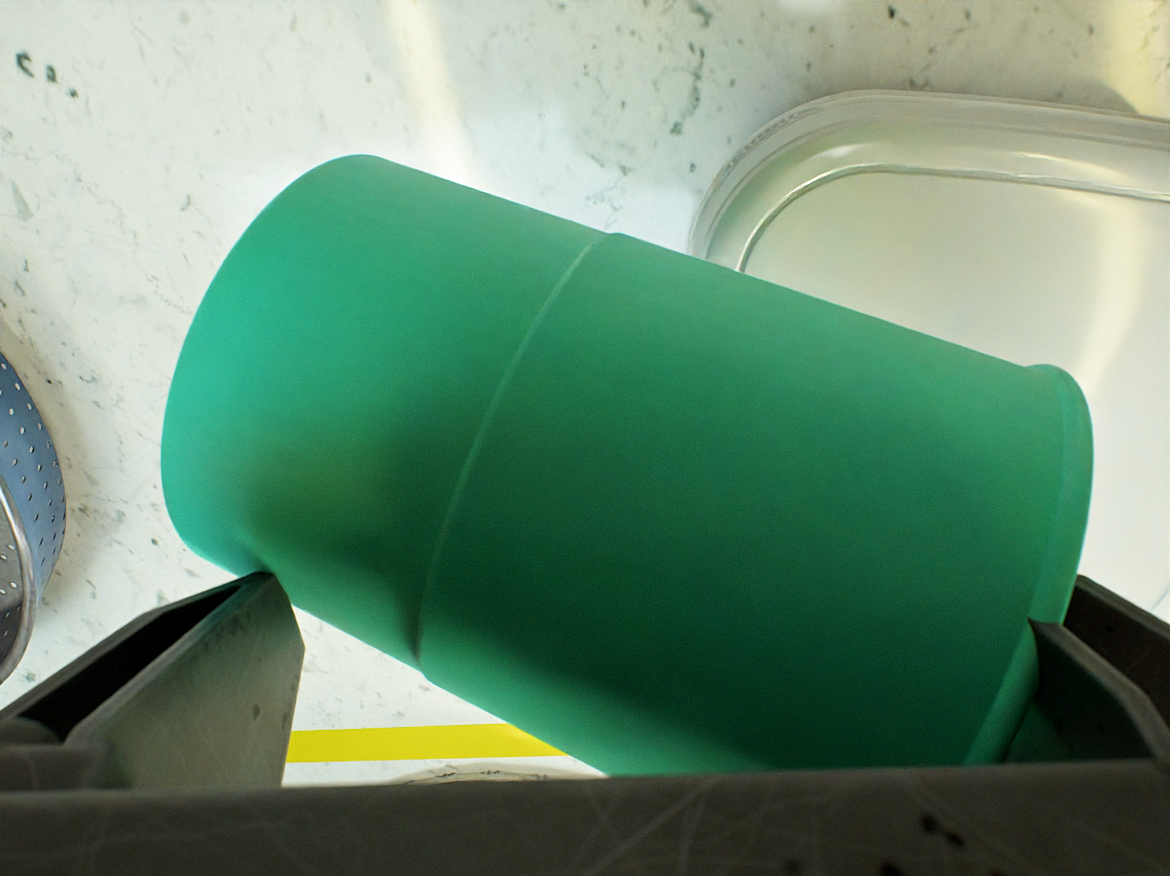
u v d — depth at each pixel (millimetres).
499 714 110
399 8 247
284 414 99
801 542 87
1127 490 212
